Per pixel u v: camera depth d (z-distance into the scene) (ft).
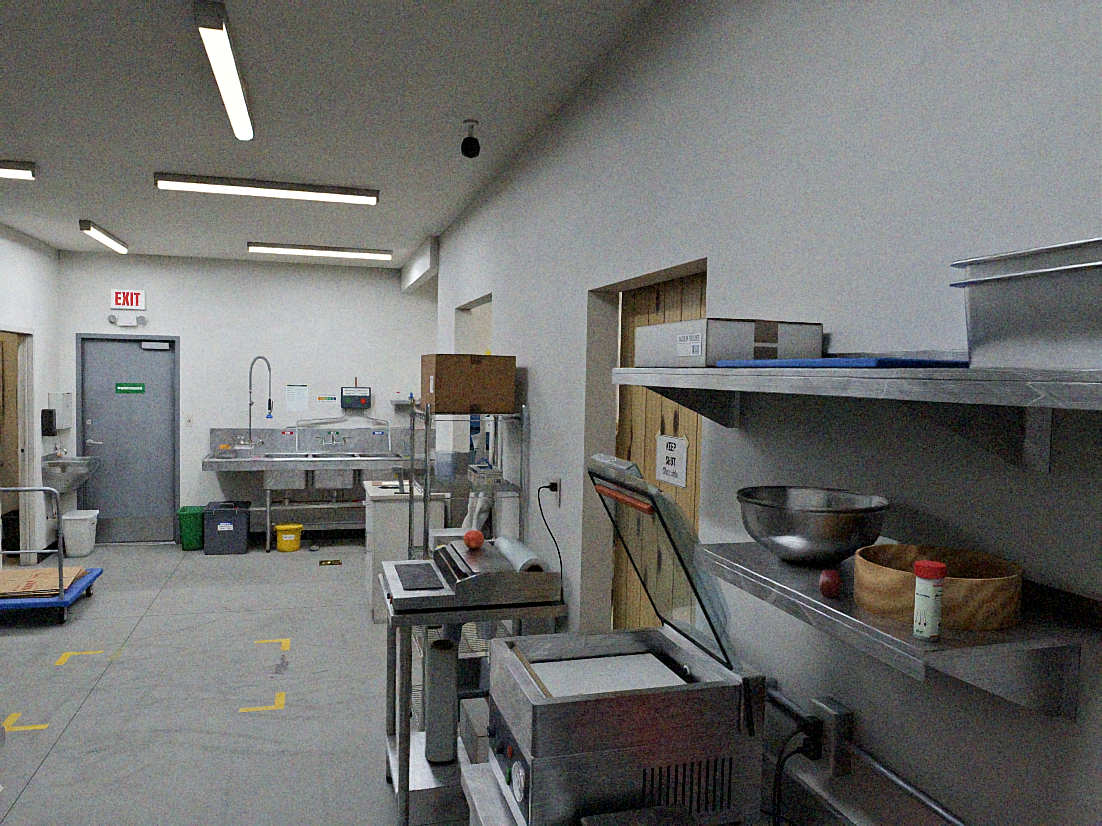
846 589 3.681
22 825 9.790
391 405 27.431
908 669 2.925
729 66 6.093
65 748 11.822
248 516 25.354
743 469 5.861
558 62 8.849
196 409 25.664
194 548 24.835
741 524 5.881
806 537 3.959
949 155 3.954
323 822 10.103
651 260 7.500
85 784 10.821
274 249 22.222
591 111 9.172
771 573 3.957
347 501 27.081
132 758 11.594
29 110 10.823
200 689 14.177
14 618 17.766
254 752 11.904
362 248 22.888
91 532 23.908
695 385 4.602
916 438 4.167
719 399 5.936
